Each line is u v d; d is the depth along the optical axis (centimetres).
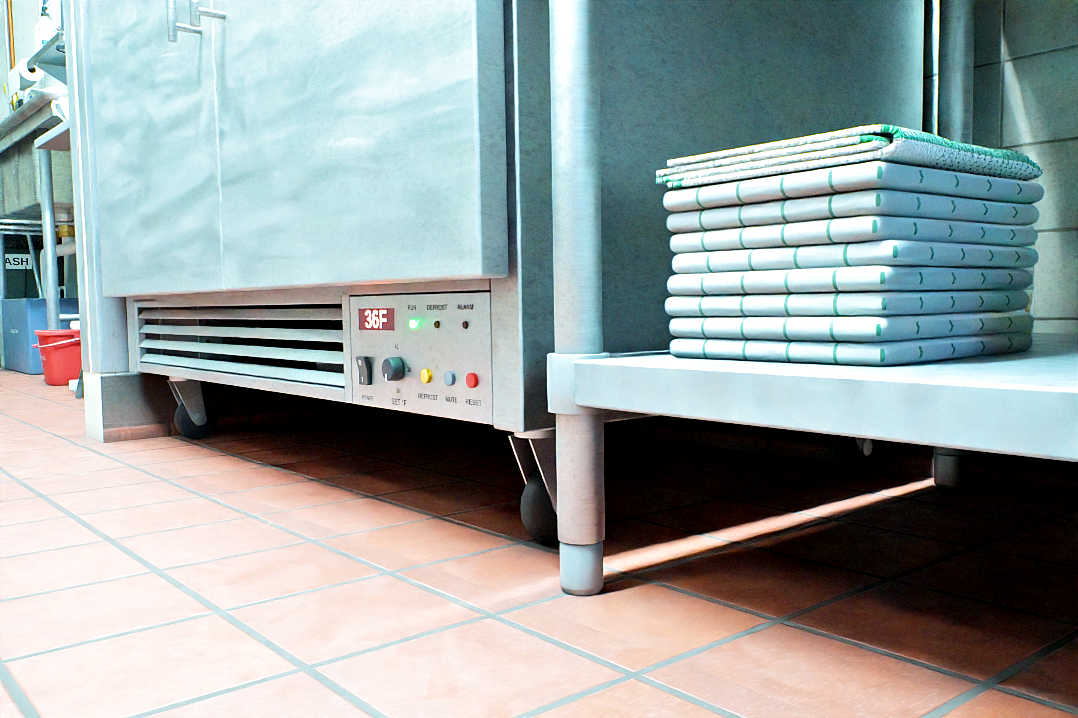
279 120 109.3
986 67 119.5
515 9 81.2
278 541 98.4
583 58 75.3
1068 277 113.4
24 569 89.8
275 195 111.2
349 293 106.9
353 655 66.1
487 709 56.9
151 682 62.1
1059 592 77.7
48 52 423.4
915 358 64.7
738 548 92.6
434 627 71.4
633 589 80.0
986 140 120.0
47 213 325.5
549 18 83.6
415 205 87.5
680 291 74.9
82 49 169.5
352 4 94.6
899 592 78.2
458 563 88.8
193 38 128.8
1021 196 72.9
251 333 130.6
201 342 155.3
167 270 142.5
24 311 361.4
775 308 68.2
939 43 117.1
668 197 75.3
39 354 361.2
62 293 466.3
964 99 115.4
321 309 114.9
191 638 70.1
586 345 76.7
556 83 76.0
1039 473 116.7
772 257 68.5
